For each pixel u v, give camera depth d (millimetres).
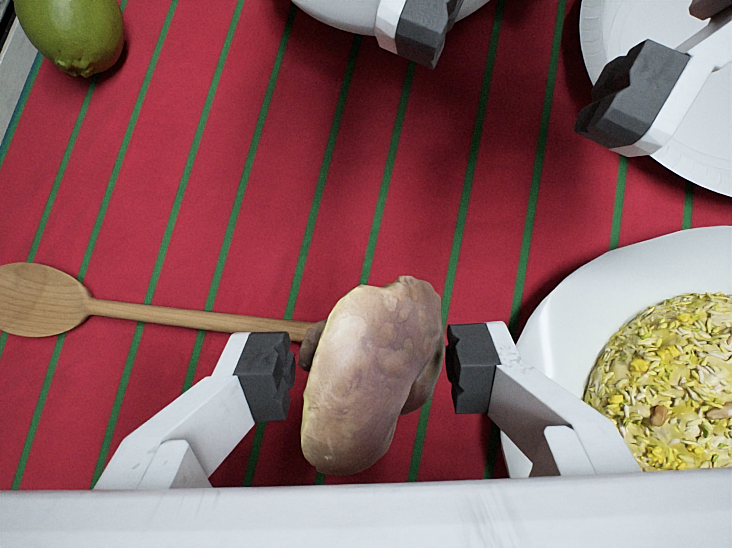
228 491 55
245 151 254
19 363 241
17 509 53
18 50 407
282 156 252
